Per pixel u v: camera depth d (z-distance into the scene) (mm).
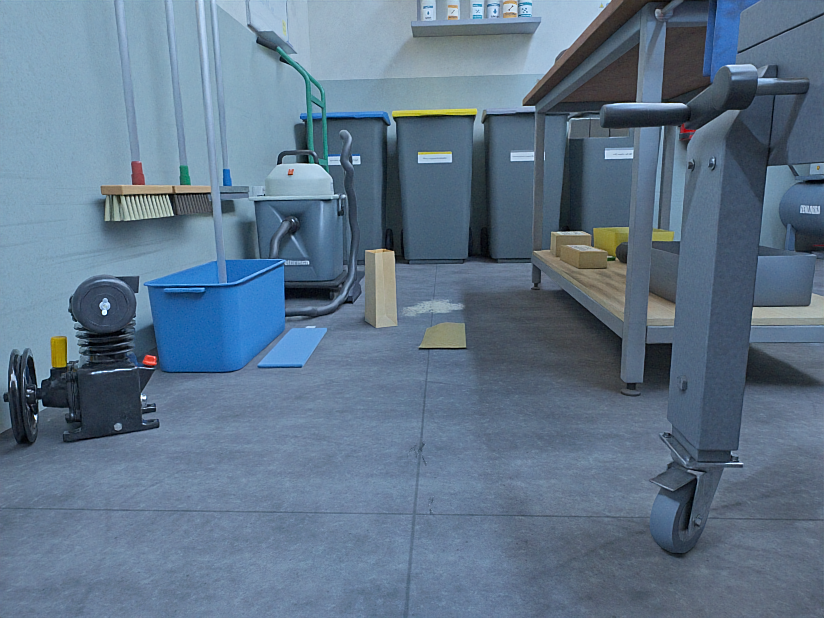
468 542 788
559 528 816
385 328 2004
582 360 1596
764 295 1366
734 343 680
